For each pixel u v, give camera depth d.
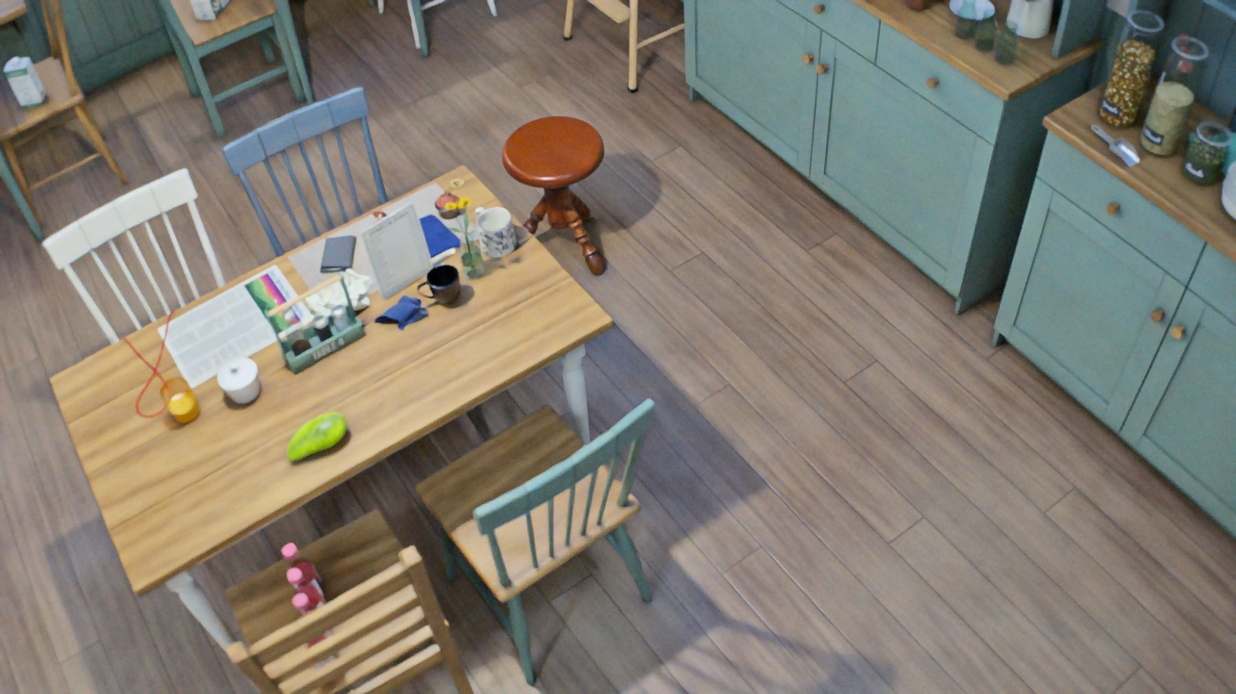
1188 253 2.502
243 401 2.398
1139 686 2.623
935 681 2.681
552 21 4.659
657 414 3.272
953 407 3.232
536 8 4.735
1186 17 2.622
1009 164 3.041
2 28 4.154
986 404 3.232
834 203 3.827
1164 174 2.538
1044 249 2.954
